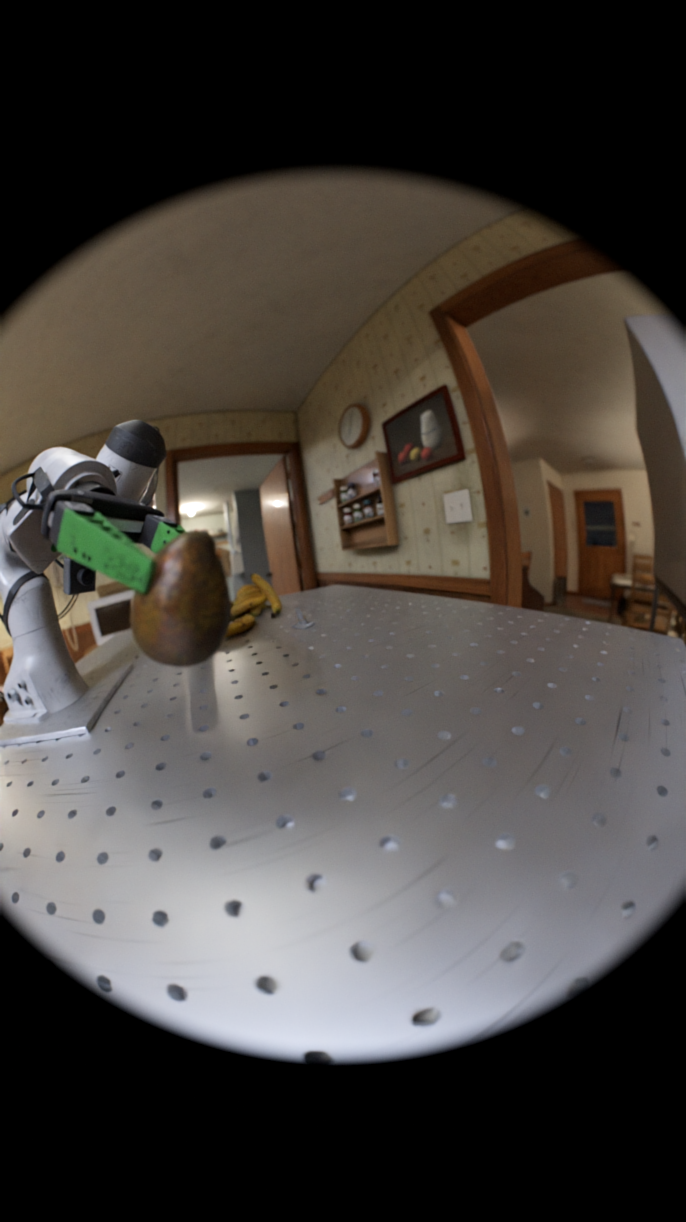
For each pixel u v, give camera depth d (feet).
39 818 0.201
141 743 0.680
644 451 1.578
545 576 10.332
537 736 0.525
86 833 0.257
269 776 0.605
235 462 8.554
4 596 0.532
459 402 2.022
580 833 0.210
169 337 1.841
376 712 0.825
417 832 0.371
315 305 2.004
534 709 0.637
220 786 0.534
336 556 5.596
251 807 0.472
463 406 2.007
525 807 0.340
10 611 0.562
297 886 0.276
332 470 4.861
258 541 13.444
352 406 3.477
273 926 0.188
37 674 0.670
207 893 0.233
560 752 0.453
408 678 1.038
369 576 4.556
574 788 0.318
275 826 0.420
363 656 1.331
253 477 10.835
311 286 1.557
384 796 0.483
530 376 3.187
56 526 0.292
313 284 1.517
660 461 0.996
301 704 0.932
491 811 0.366
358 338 2.791
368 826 0.408
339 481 4.577
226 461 8.228
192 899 0.210
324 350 3.285
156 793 0.472
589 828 0.206
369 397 3.219
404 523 3.484
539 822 0.289
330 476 4.994
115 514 0.489
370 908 0.224
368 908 0.224
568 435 5.550
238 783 0.549
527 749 0.497
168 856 0.294
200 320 1.750
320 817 0.444
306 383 4.436
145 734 0.736
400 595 2.808
